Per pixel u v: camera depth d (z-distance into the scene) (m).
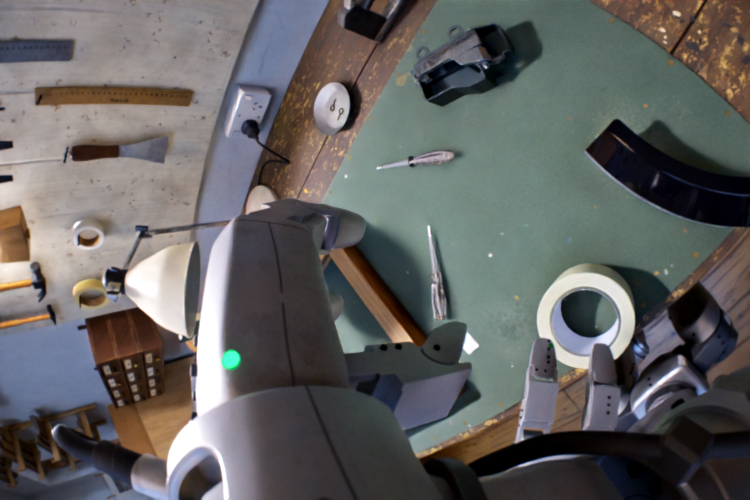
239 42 0.528
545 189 0.372
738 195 0.187
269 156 0.770
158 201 0.677
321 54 0.606
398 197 0.526
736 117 0.200
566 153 0.347
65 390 0.924
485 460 0.070
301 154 0.684
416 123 0.483
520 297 0.412
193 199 0.747
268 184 0.787
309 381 0.070
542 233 0.382
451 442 0.519
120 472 0.054
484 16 0.378
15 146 0.351
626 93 0.284
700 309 0.384
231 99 0.643
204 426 0.051
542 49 0.339
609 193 0.319
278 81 0.690
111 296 0.404
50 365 0.784
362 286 0.557
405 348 0.119
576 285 0.316
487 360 0.454
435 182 0.477
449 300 0.488
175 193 0.696
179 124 0.578
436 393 0.110
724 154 0.218
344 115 0.580
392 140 0.517
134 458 0.058
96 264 0.661
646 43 0.252
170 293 0.414
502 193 0.411
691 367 0.354
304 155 0.678
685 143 0.249
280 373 0.068
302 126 0.671
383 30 0.484
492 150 0.411
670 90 0.248
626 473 0.062
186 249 0.453
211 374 0.068
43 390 0.826
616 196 0.314
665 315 0.896
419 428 0.561
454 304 0.482
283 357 0.072
